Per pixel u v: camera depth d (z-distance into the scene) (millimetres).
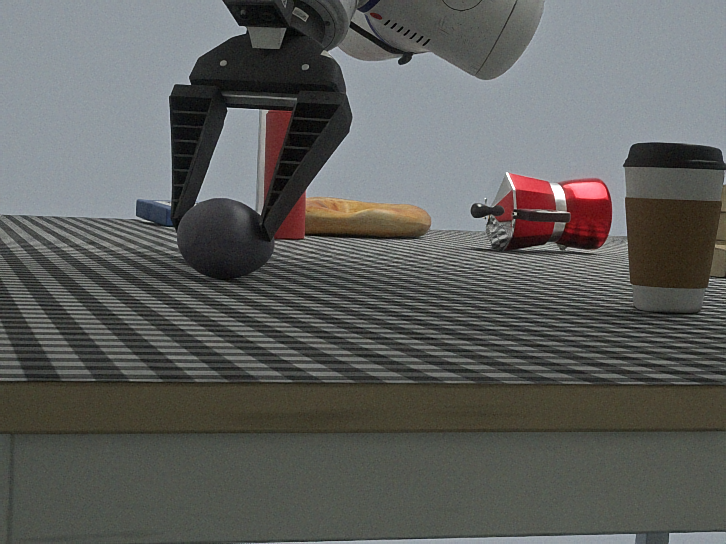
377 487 594
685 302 978
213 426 565
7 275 1065
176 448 572
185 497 574
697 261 974
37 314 792
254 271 1230
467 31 1292
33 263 1210
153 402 558
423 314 894
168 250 1504
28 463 557
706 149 967
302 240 1889
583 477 618
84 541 565
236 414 567
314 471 587
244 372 594
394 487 596
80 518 564
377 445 593
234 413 567
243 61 1180
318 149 1132
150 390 557
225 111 1192
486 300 1025
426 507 601
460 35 1294
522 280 1265
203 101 1174
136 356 631
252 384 569
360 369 620
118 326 749
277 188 1121
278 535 585
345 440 590
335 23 1213
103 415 553
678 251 970
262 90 1176
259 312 860
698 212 967
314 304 931
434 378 601
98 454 564
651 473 627
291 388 572
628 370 657
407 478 598
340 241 1908
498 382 597
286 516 585
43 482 559
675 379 632
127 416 556
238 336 727
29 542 559
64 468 561
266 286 1067
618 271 1475
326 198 2196
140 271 1169
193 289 1010
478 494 606
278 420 571
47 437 558
